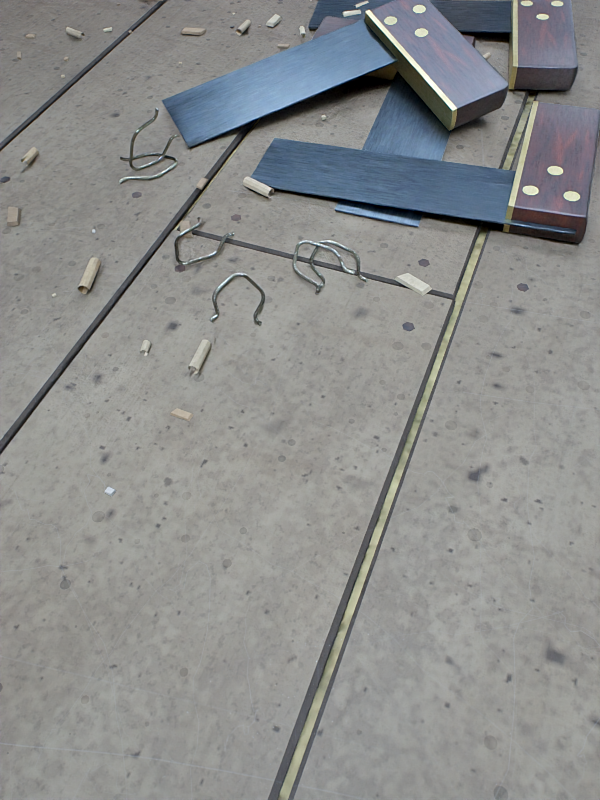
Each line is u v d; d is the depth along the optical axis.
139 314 0.359
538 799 0.227
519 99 0.481
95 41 0.537
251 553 0.279
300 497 0.294
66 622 0.263
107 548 0.281
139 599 0.268
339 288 0.369
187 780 0.230
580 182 0.392
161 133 0.461
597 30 0.539
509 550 0.280
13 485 0.299
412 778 0.231
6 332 0.354
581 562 0.276
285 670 0.251
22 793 0.229
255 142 0.453
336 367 0.337
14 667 0.253
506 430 0.315
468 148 0.446
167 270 0.379
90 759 0.234
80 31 0.548
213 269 0.379
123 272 0.380
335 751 0.236
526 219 0.384
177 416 0.319
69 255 0.389
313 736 0.240
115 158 0.444
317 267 0.379
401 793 0.228
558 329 0.351
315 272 0.375
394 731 0.240
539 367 0.337
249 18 0.557
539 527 0.286
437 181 0.412
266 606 0.266
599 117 0.430
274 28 0.547
